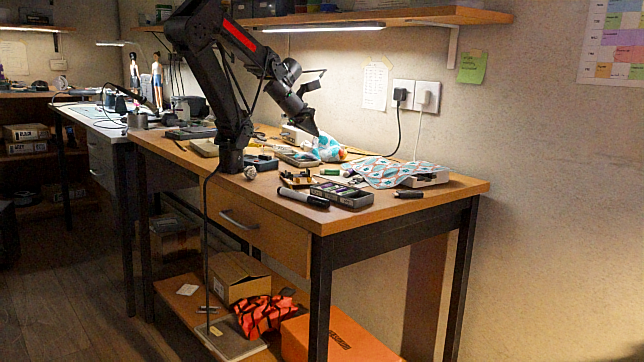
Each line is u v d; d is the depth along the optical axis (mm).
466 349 1309
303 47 1700
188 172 1302
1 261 2170
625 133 929
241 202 1047
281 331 1366
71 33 3132
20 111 3019
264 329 1434
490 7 1116
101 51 3274
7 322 1783
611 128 948
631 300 962
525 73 1071
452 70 1222
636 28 890
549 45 1021
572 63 989
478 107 1177
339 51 1552
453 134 1246
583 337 1049
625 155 935
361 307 1642
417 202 981
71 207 2947
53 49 3088
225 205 1112
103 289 2055
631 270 954
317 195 966
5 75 2949
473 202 1155
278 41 1817
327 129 1656
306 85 1246
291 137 1502
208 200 1184
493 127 1152
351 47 1505
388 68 1391
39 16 2855
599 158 973
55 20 3057
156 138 1536
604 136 960
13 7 2901
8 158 2649
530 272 1128
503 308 1199
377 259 1544
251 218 1021
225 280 1641
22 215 2782
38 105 3076
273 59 1147
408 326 1474
